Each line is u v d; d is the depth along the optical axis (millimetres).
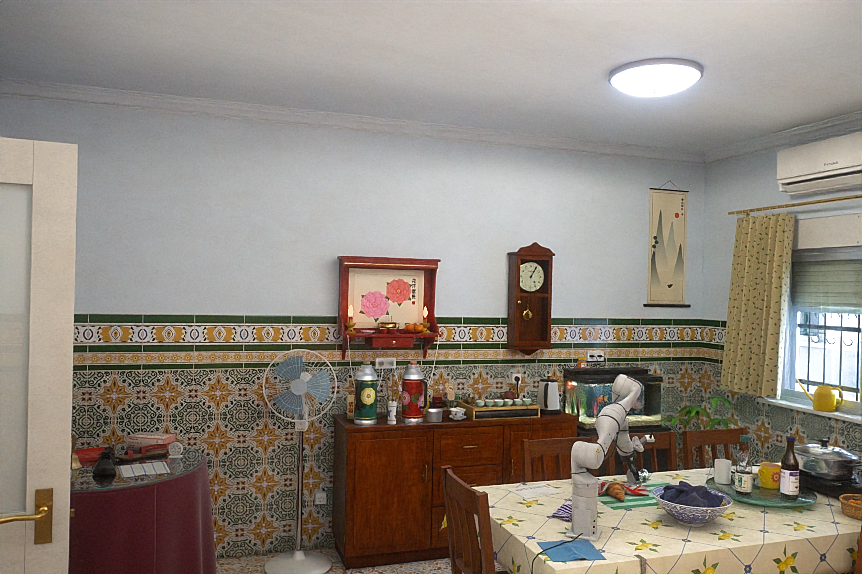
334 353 4289
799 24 2660
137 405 3920
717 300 5062
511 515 2705
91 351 3839
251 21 2759
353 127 4315
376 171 4376
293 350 3852
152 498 3070
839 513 2825
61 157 1860
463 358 4575
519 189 4708
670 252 5116
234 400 4095
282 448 4190
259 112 4102
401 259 4291
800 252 4455
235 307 4100
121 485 3044
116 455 3562
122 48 3115
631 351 5007
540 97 3751
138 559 3023
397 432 3984
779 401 4498
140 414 3925
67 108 3796
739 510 2835
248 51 3116
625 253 4992
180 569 3207
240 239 4106
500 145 4650
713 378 5072
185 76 3518
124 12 2697
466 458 4123
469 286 4593
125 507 2995
